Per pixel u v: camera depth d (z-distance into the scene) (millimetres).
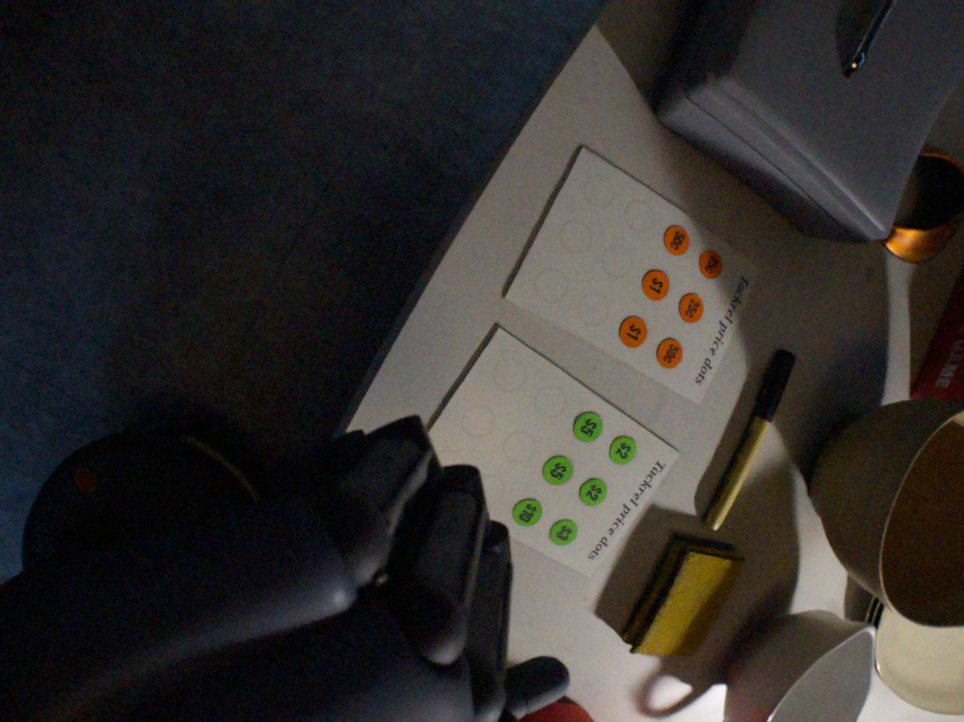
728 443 325
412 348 286
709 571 314
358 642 60
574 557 317
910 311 344
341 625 61
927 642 379
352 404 289
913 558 301
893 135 229
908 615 253
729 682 340
